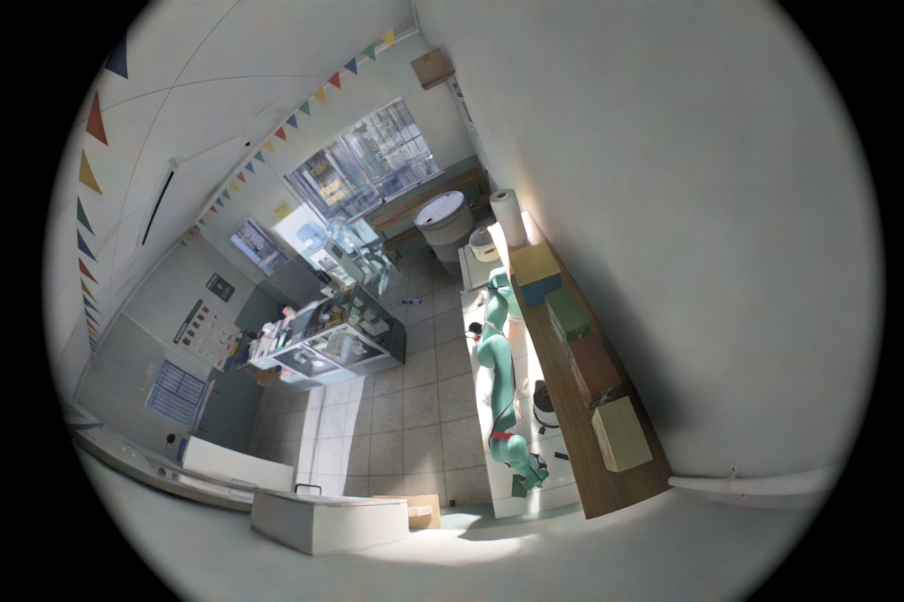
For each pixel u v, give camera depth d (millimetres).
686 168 163
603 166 316
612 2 117
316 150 2563
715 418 198
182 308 2290
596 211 411
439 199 2730
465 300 1532
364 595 156
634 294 377
